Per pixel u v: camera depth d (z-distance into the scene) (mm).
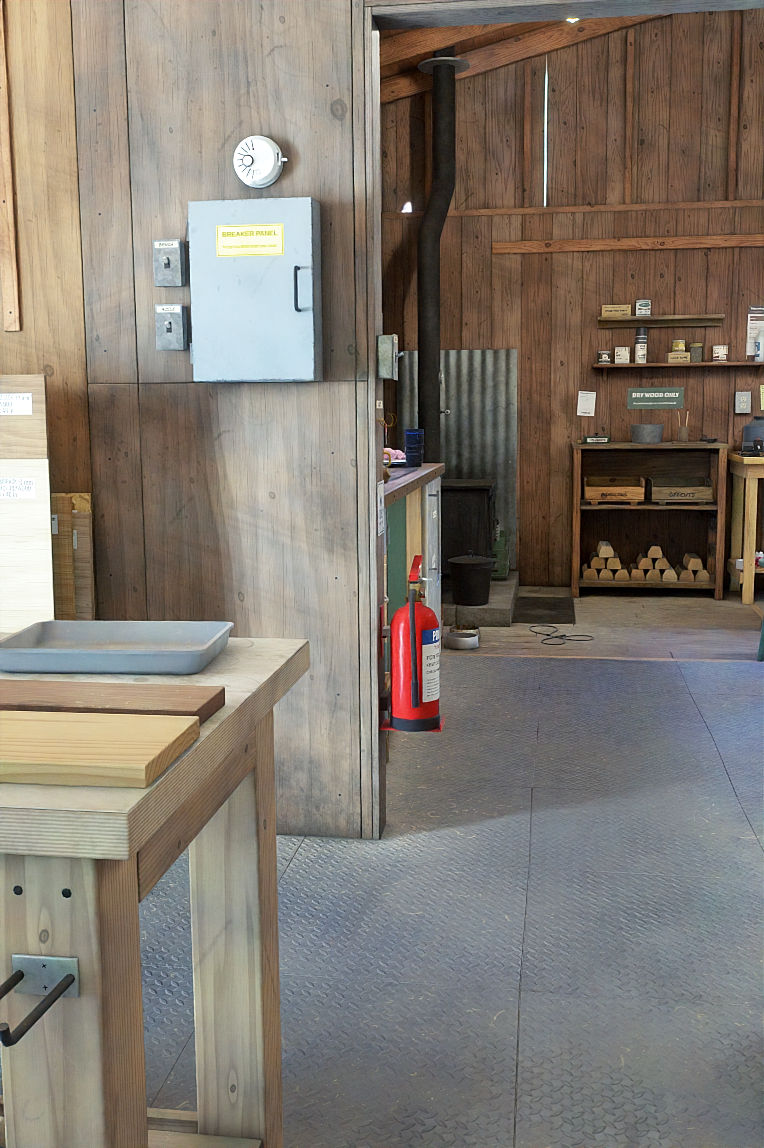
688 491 6658
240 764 1268
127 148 2878
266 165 2794
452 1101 1890
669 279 6869
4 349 2999
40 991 886
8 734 956
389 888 2726
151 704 1048
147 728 970
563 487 7132
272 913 1422
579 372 7022
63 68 2874
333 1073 1972
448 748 3835
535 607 6473
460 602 5994
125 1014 933
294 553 2957
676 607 6451
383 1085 1936
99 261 2928
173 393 2947
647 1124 1825
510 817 3189
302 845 2998
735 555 6969
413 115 7049
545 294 6988
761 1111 1856
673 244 6820
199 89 2831
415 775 3558
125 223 2905
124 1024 931
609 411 7027
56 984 883
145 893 975
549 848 2964
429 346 6253
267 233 2747
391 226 7070
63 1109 901
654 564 6804
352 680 2981
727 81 6756
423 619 2942
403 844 2999
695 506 6621
